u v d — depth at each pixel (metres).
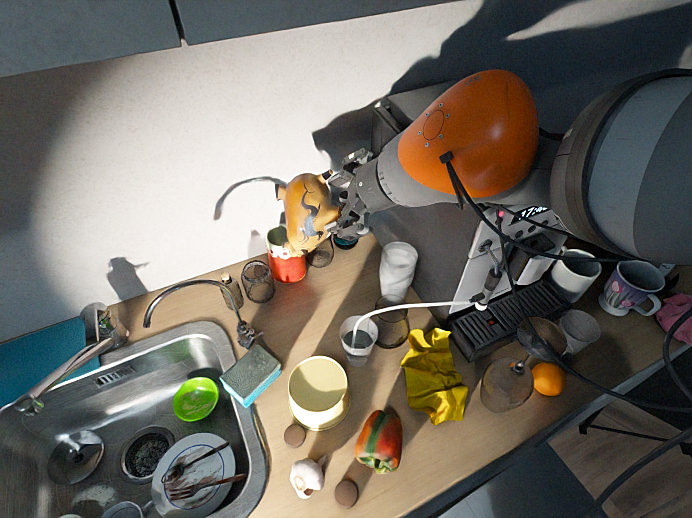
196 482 0.763
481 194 0.439
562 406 0.721
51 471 0.766
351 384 0.746
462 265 0.668
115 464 0.792
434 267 0.760
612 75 1.091
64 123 0.584
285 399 0.726
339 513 0.610
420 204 0.516
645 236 0.274
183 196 0.757
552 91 1.025
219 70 0.628
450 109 0.406
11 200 0.625
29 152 0.590
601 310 0.860
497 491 0.760
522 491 0.760
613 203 0.279
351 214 0.630
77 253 0.741
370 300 0.873
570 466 1.484
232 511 0.608
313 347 0.796
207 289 0.890
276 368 0.725
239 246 0.913
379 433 0.622
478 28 0.790
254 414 0.708
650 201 0.258
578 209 0.300
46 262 0.725
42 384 0.598
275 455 0.663
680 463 1.493
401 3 0.367
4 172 0.593
